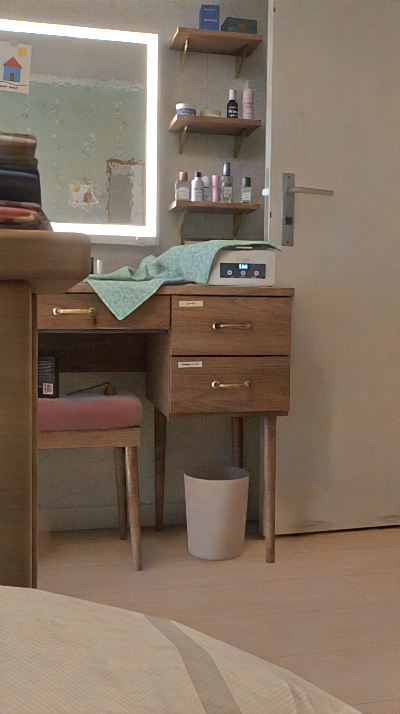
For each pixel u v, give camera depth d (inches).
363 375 87.46
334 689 51.72
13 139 14.61
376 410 88.28
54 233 13.72
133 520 73.92
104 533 86.56
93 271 82.74
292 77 82.41
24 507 14.84
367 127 85.52
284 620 63.06
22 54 81.95
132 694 4.57
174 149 87.97
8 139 14.57
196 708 4.64
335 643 58.84
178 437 90.36
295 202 83.48
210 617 63.47
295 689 5.78
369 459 88.43
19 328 14.58
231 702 4.88
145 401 89.15
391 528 90.05
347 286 86.09
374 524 89.21
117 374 88.18
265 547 82.26
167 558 78.24
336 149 84.55
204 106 88.44
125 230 85.85
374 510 89.09
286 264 83.65
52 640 5.01
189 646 5.76
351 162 85.21
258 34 89.35
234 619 63.13
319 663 55.48
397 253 87.75
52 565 75.67
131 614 6.68
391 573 74.66
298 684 6.16
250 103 84.80
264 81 89.90
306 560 78.18
